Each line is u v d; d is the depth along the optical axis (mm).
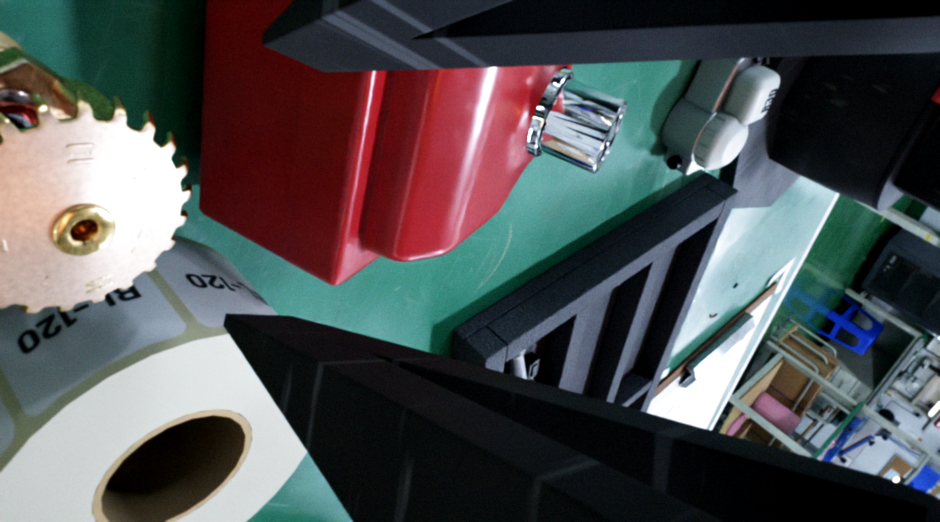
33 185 103
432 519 57
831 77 417
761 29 74
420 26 77
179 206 125
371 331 290
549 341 399
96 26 152
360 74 144
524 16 78
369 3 72
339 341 83
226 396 180
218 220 182
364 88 145
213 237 207
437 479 57
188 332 163
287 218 170
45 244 109
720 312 672
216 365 171
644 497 51
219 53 158
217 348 168
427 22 76
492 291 341
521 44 81
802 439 7913
